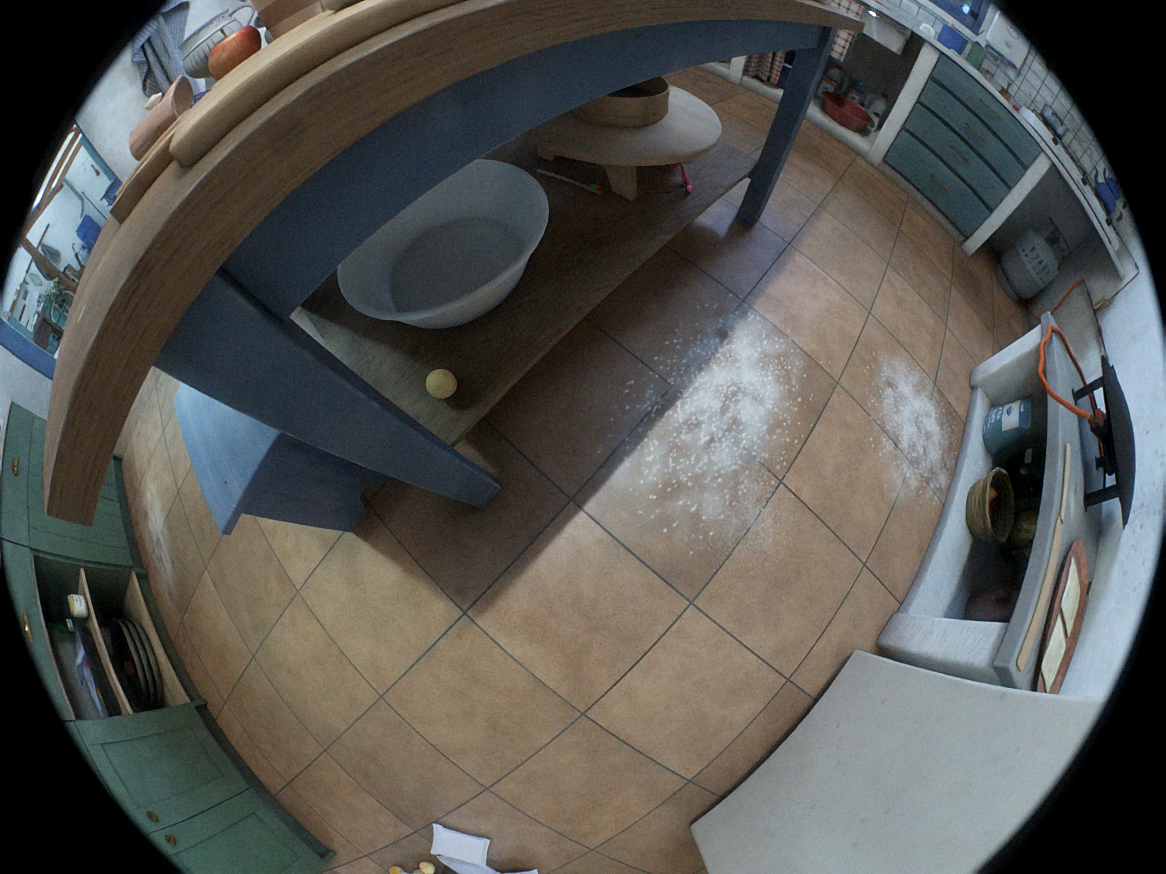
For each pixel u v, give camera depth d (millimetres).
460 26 85
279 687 638
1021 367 581
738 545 747
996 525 619
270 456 392
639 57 222
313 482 551
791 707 630
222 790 325
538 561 749
